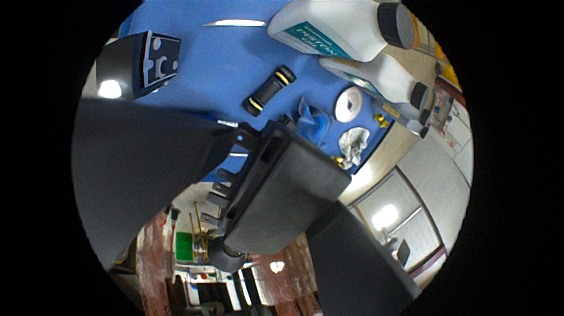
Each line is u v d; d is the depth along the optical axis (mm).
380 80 114
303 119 295
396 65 86
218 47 165
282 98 276
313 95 288
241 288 933
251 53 191
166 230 2618
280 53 202
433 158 2702
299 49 187
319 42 112
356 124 400
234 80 221
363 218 4614
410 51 743
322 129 286
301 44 152
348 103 315
